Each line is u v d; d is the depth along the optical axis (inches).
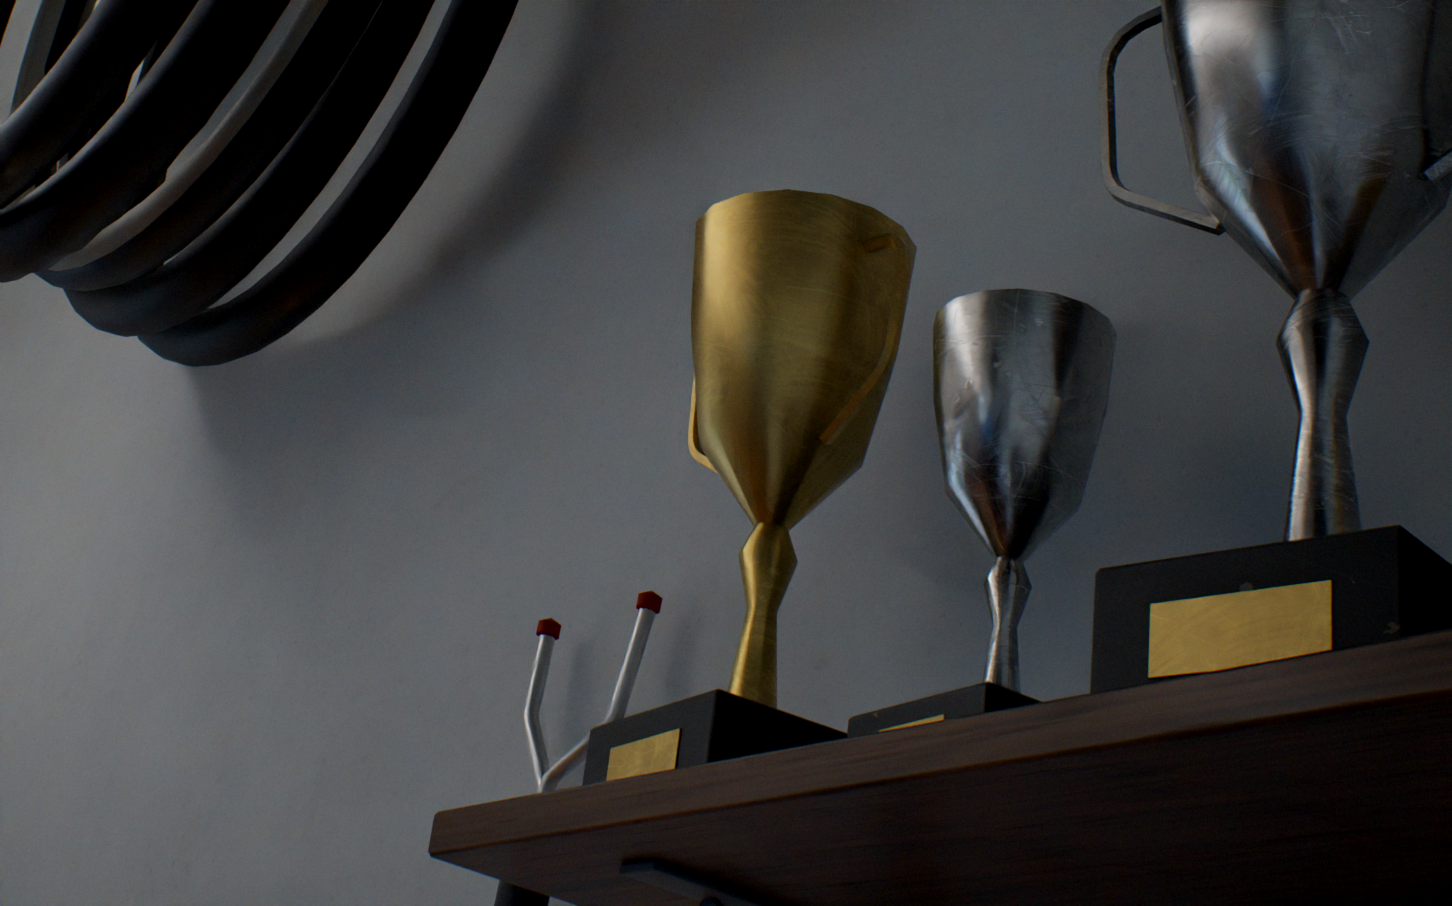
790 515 42.88
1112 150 39.04
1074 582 41.97
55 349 89.00
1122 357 43.36
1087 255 45.28
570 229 61.62
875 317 43.66
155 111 61.59
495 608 56.86
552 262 61.65
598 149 62.20
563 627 54.21
